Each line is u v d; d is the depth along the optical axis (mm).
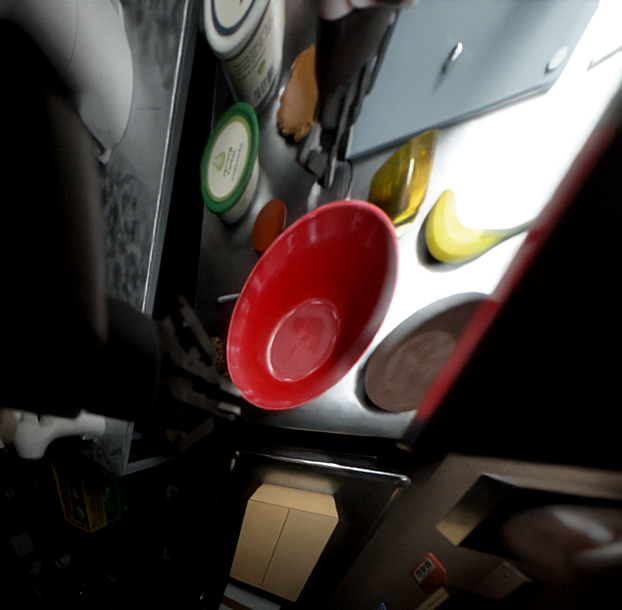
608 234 88
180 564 2325
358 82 265
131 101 490
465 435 129
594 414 100
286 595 659
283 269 428
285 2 356
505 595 281
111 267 661
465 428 128
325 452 868
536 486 200
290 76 381
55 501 3187
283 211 439
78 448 1112
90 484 1794
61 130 69
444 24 300
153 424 192
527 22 276
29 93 1251
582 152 92
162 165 508
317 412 558
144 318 145
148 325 145
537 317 103
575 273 95
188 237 1019
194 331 188
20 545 2941
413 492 591
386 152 365
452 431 131
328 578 756
